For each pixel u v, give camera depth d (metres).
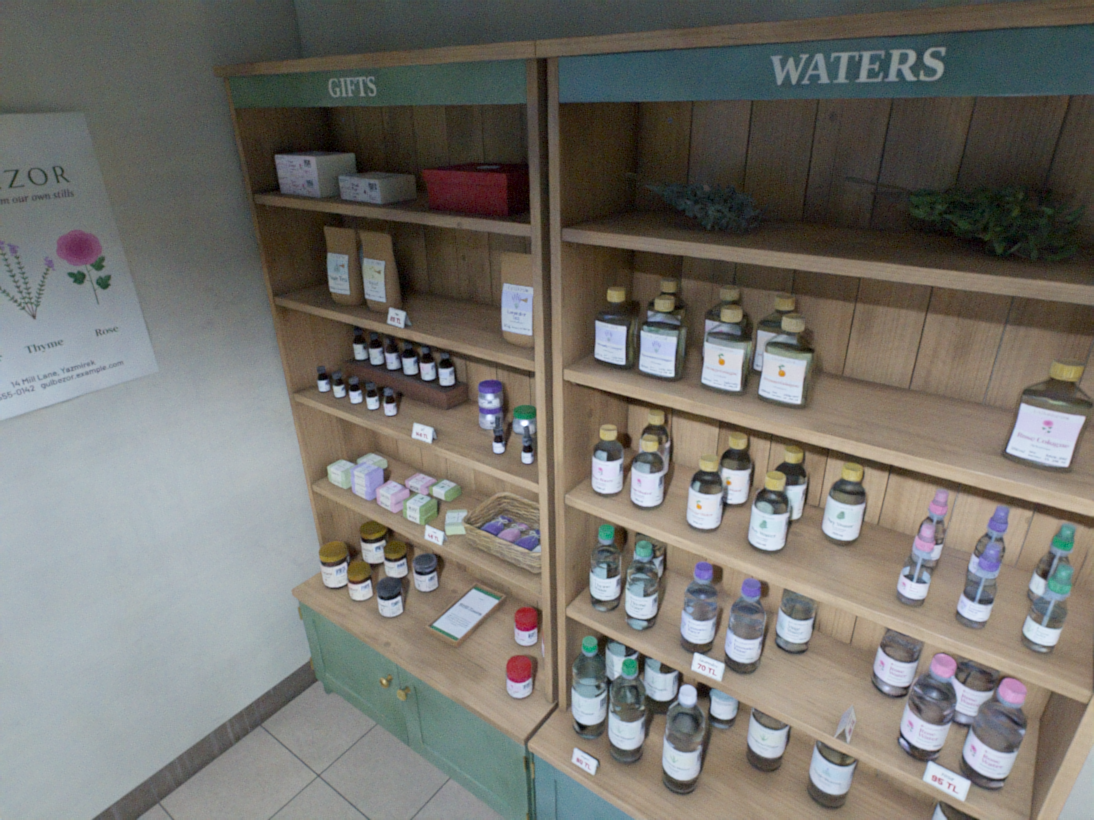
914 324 1.107
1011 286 0.799
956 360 1.089
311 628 2.136
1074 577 1.099
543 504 1.430
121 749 1.831
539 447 1.374
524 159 1.449
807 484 1.325
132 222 1.539
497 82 1.120
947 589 1.101
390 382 1.875
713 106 1.174
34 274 1.404
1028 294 0.792
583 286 1.254
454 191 1.321
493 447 1.554
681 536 1.248
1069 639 0.996
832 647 1.391
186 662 1.926
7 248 1.358
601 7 1.246
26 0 1.297
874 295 1.127
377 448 2.200
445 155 1.578
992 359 1.058
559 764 1.533
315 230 1.831
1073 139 0.908
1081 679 0.929
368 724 2.195
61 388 1.495
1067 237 0.866
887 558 1.177
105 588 1.691
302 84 1.409
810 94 0.849
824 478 1.300
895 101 1.012
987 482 0.892
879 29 0.769
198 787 2.006
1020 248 0.875
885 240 1.000
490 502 1.796
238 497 1.932
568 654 1.586
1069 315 0.979
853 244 0.979
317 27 1.700
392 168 1.698
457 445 1.593
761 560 1.179
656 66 0.953
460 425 1.689
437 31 1.485
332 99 1.371
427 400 1.805
